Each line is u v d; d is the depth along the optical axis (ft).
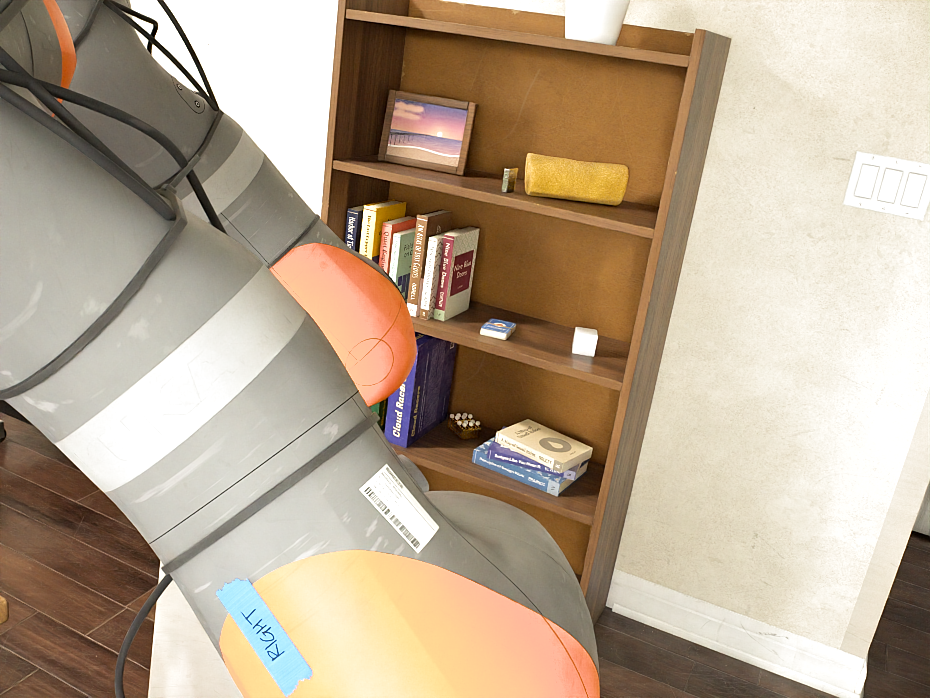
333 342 2.947
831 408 6.407
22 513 7.727
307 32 7.505
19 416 8.438
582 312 6.987
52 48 1.355
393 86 7.084
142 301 1.222
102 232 1.184
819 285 6.227
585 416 7.207
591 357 6.437
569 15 5.823
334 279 2.942
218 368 1.277
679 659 7.056
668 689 6.698
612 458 6.195
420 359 6.851
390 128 6.756
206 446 1.275
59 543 7.394
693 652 7.163
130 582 7.042
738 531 6.963
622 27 6.291
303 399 1.340
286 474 1.296
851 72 5.792
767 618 7.042
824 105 5.916
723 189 6.348
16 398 1.264
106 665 6.138
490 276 7.258
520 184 6.660
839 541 6.629
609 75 6.419
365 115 6.823
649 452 7.124
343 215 6.921
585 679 1.462
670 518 7.191
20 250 1.120
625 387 6.016
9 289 1.133
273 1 7.573
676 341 6.790
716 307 6.588
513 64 6.712
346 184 6.841
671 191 5.543
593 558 6.469
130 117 1.280
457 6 6.787
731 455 6.830
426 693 1.251
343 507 1.305
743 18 5.996
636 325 5.869
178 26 2.553
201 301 1.276
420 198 7.356
